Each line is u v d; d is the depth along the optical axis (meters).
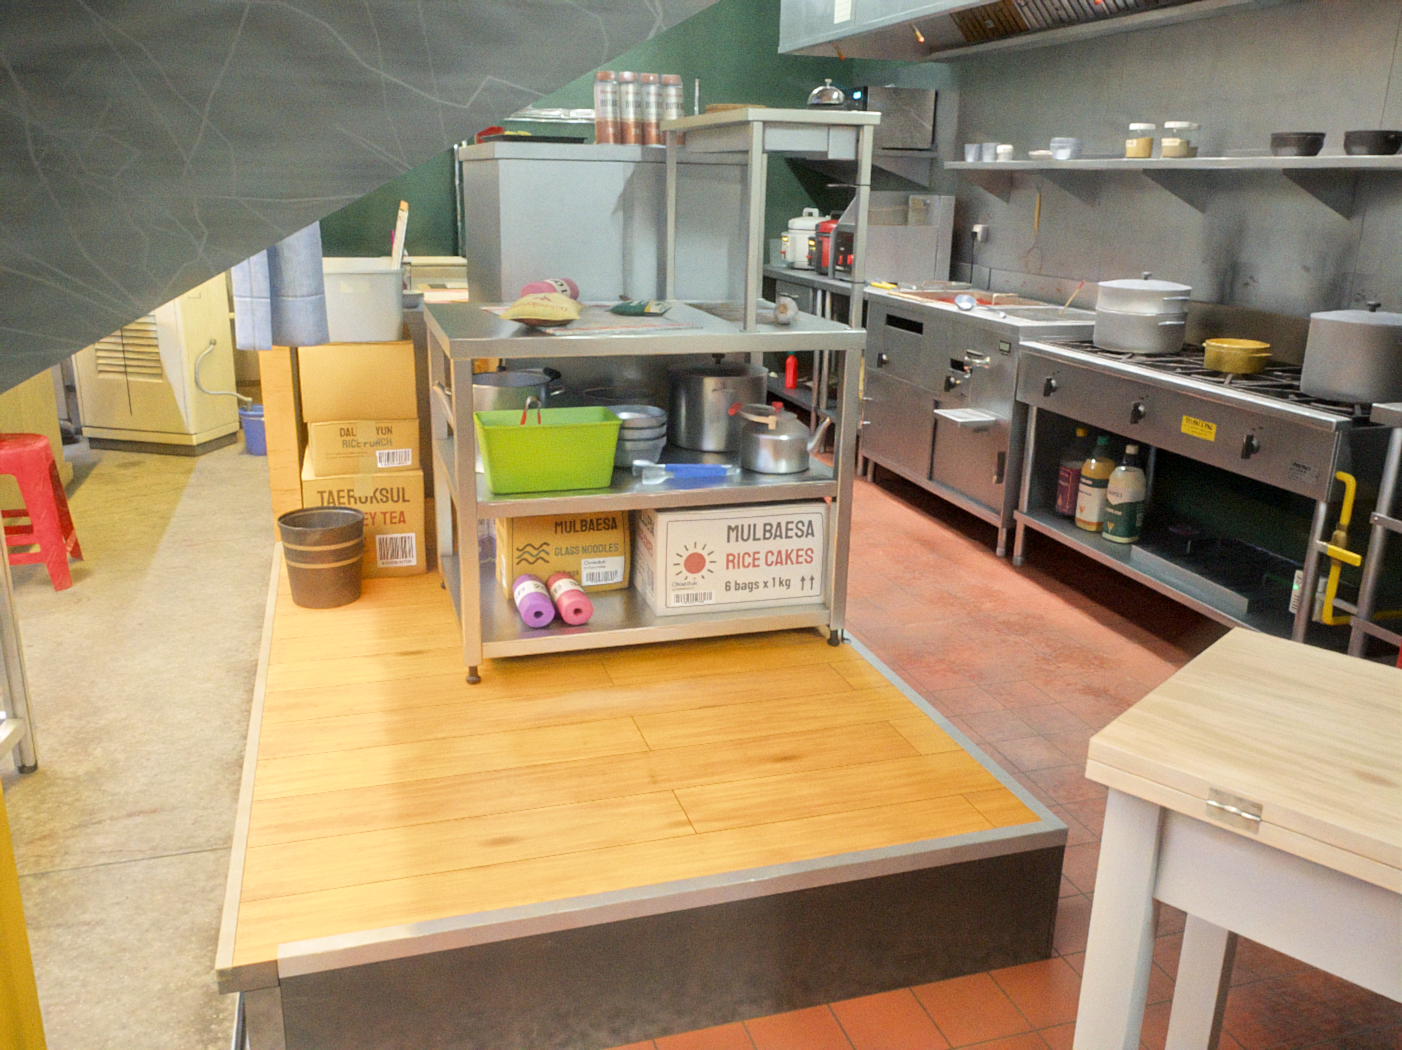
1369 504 3.357
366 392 2.975
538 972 1.718
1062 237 4.683
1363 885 1.085
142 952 1.989
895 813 1.986
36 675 3.058
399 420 3.014
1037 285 4.837
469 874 1.787
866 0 4.343
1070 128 4.586
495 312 2.626
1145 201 4.192
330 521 2.976
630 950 1.756
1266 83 3.619
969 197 5.344
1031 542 4.387
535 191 2.868
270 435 3.275
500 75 0.167
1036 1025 1.862
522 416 2.357
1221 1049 1.819
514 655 2.605
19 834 2.331
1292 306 3.578
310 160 0.163
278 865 1.799
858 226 2.415
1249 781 1.126
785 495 2.542
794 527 2.626
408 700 2.372
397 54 0.163
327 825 1.912
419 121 0.166
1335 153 3.376
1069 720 2.930
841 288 5.297
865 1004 1.901
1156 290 3.603
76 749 2.675
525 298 2.394
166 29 0.153
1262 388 3.079
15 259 0.156
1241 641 1.476
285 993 1.604
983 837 1.915
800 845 1.884
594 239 2.944
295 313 1.368
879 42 5.324
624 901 1.728
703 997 1.823
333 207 0.166
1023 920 1.981
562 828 1.919
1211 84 3.843
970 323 4.235
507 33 0.166
